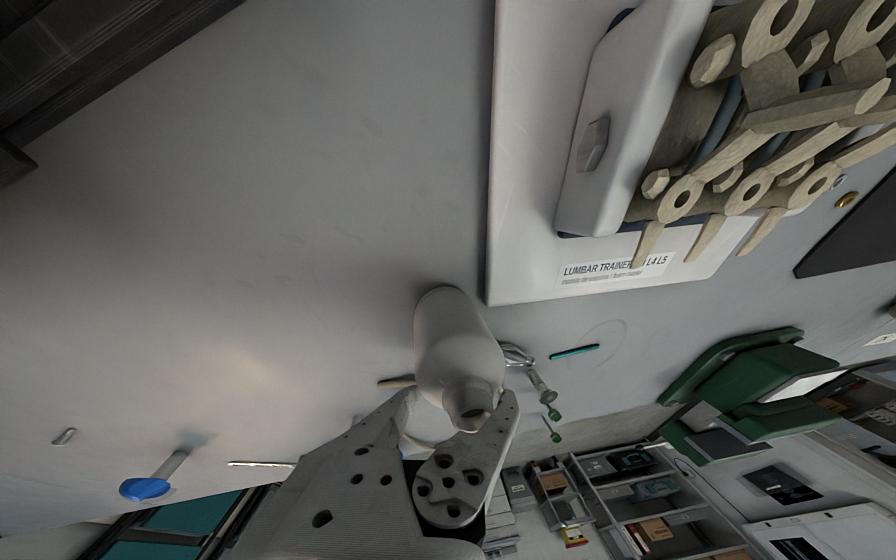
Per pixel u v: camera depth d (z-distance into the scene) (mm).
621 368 266
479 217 129
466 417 113
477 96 96
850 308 252
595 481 2717
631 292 186
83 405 180
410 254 137
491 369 108
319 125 95
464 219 129
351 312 159
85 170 94
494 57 85
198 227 112
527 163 106
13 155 74
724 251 159
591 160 88
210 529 1246
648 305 200
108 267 118
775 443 1636
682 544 2266
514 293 156
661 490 2314
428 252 138
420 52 86
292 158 101
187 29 72
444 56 87
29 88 69
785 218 160
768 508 1750
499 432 82
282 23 77
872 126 86
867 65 63
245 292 138
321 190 110
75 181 95
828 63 66
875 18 61
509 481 2633
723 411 282
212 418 216
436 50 86
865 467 1298
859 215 165
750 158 91
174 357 162
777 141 88
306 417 238
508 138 99
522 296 159
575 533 2255
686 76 73
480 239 138
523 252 137
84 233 107
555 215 125
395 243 132
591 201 97
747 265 185
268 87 86
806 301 231
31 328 134
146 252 116
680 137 83
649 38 66
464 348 100
